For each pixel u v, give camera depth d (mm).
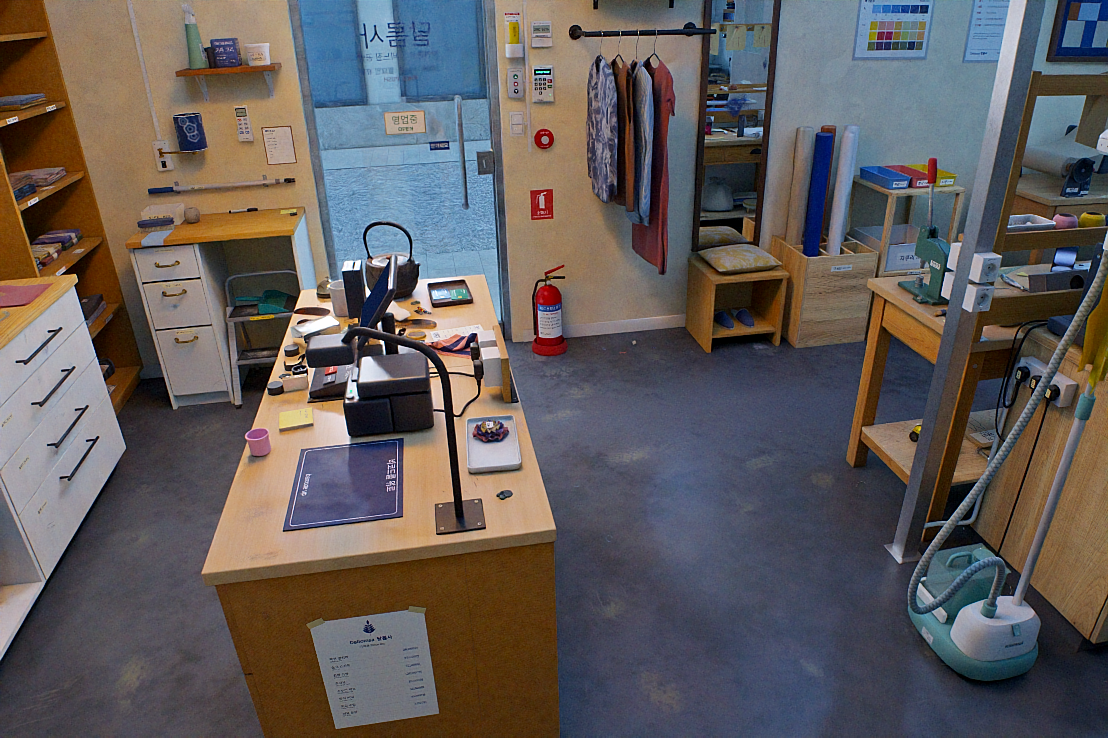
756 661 2155
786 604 2356
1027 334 2161
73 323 2745
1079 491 2051
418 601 1363
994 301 2189
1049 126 4218
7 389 2266
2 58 3114
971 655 2021
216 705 2046
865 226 4288
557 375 3830
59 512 2504
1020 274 2738
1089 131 2041
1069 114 4207
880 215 4274
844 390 3616
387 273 1846
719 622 2297
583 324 4233
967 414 2376
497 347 1761
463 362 1953
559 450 3199
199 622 2332
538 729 1579
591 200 3928
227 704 2049
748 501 2845
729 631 2262
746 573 2490
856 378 3725
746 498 2863
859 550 2574
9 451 2243
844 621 2282
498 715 1537
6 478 2211
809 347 4062
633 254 4105
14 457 2267
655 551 2603
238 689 2096
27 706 2033
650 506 2834
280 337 3947
